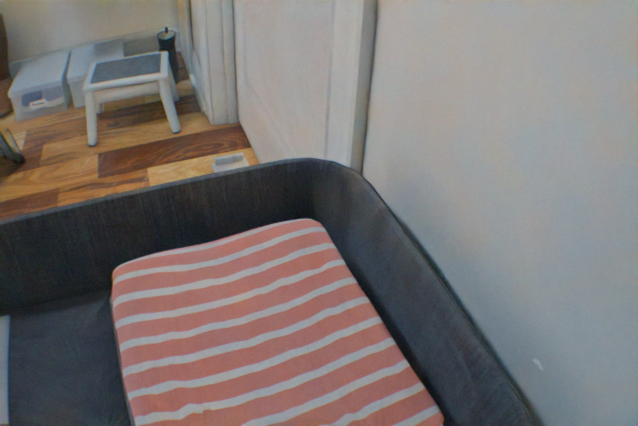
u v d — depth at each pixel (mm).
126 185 1430
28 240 404
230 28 1480
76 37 1998
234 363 341
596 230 244
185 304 376
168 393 314
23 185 1418
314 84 899
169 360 334
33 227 400
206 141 1620
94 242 432
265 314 375
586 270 257
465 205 373
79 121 1725
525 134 289
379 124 488
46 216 400
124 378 320
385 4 417
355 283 394
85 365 394
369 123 510
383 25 431
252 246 425
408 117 429
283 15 986
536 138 280
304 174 475
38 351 398
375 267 436
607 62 210
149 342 342
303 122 1012
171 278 392
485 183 342
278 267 407
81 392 372
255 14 1205
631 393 225
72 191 1401
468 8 309
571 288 272
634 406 222
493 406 293
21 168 1490
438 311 350
